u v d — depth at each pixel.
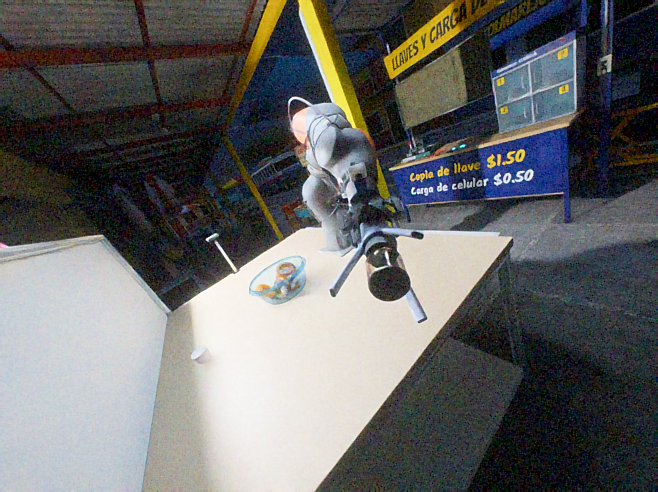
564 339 1.285
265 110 3.920
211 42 2.263
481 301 1.735
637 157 2.277
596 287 1.458
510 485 0.924
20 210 3.375
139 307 1.331
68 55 1.743
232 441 0.594
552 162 1.920
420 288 0.789
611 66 1.755
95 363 0.729
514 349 1.031
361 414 0.516
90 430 0.567
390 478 0.921
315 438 0.514
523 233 2.193
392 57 2.894
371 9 2.404
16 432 0.432
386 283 0.352
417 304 0.388
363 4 2.264
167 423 0.749
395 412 1.120
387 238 0.435
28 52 1.642
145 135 3.818
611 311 1.306
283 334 0.896
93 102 2.520
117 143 3.756
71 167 4.039
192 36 2.112
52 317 0.695
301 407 0.594
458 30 2.293
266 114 4.124
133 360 0.928
